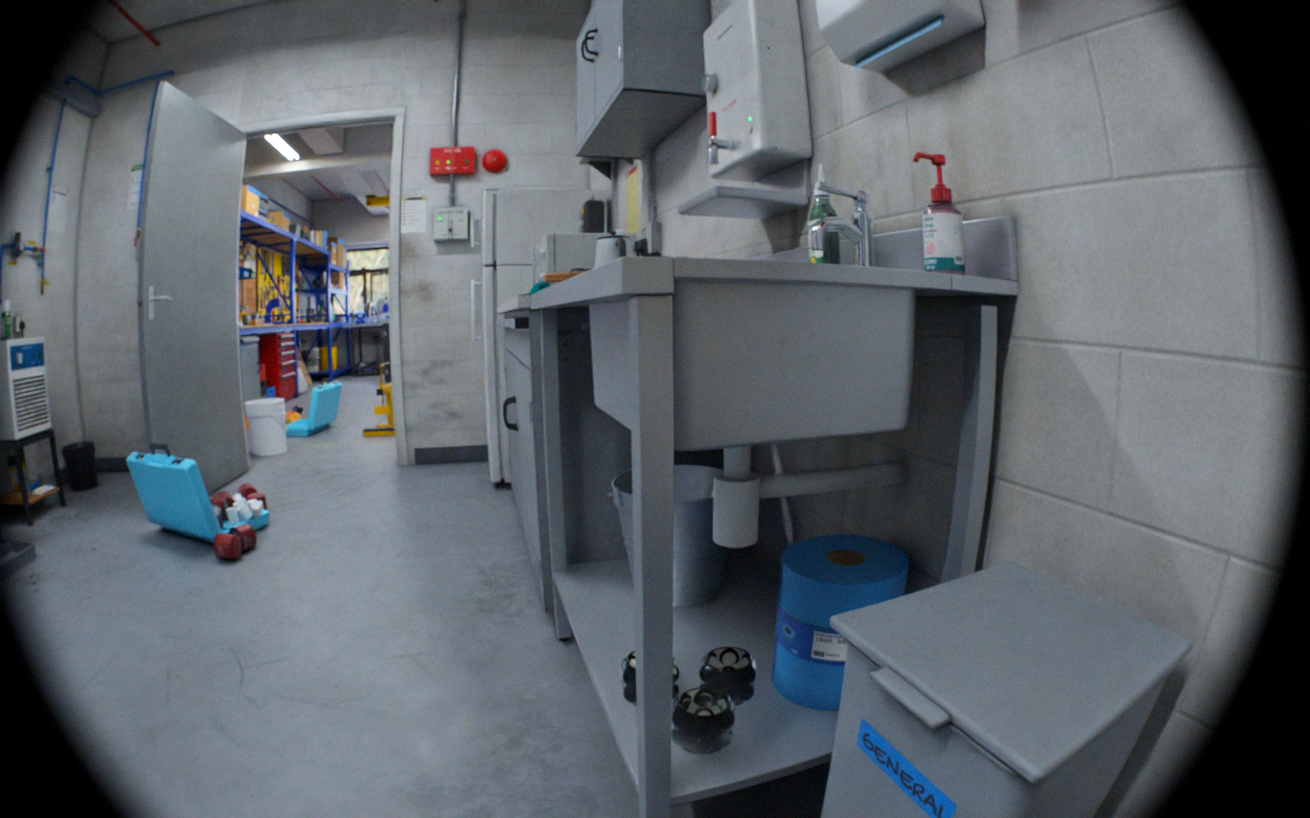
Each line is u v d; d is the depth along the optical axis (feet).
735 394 2.128
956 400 2.730
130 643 3.618
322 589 5.497
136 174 8.579
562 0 10.642
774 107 3.697
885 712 1.609
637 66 5.087
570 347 4.852
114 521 6.467
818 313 2.173
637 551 2.047
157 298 6.581
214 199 8.376
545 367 4.539
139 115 8.360
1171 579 1.442
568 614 4.010
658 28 5.086
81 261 8.373
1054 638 1.496
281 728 3.157
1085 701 1.133
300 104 9.531
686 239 6.391
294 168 17.504
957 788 1.226
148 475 5.889
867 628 1.795
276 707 3.385
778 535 4.674
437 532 7.457
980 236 2.415
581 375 4.903
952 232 2.331
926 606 1.889
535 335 4.766
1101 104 1.615
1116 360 1.763
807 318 2.164
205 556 5.881
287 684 3.712
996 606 1.795
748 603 4.095
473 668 4.334
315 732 3.208
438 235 10.470
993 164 2.300
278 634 4.446
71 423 8.311
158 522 6.212
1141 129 1.456
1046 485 2.145
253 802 2.354
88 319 8.605
